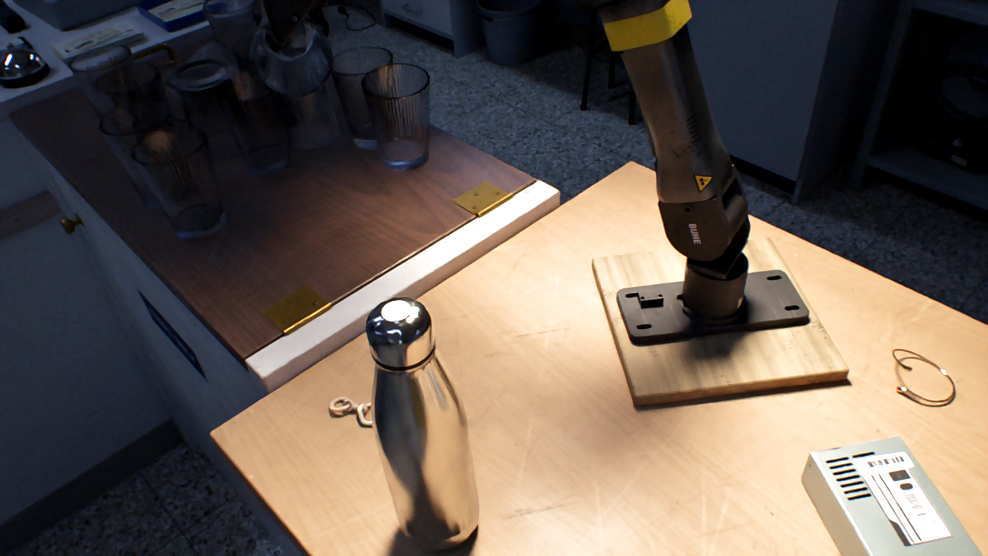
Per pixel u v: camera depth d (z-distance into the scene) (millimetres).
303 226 958
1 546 1626
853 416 709
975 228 2252
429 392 513
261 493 690
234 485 1614
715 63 2336
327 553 641
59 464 1638
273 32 801
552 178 2594
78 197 1201
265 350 798
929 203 2357
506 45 3181
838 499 601
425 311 494
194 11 1465
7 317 1415
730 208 713
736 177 721
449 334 826
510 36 3147
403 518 605
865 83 2335
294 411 759
